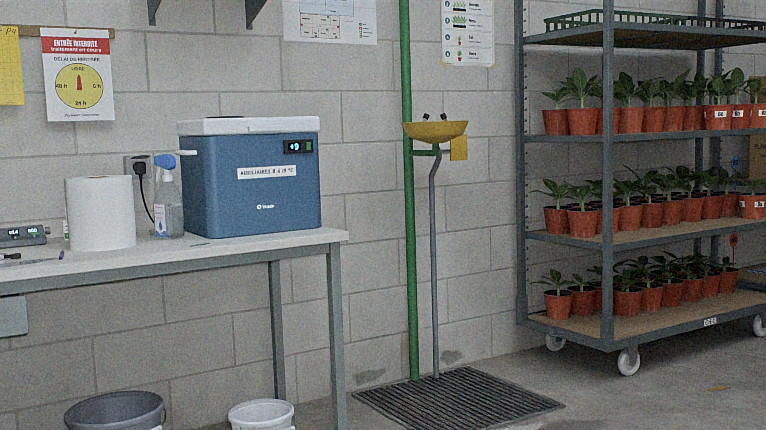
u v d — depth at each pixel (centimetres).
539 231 353.1
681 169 398.9
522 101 341.8
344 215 307.6
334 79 299.9
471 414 286.3
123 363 265.8
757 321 371.2
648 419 276.8
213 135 229.8
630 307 348.5
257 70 282.7
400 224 322.4
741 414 278.6
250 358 291.1
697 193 395.0
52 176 248.4
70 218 217.3
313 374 306.3
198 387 281.1
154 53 262.3
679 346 363.9
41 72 244.0
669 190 361.1
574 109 323.1
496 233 351.0
